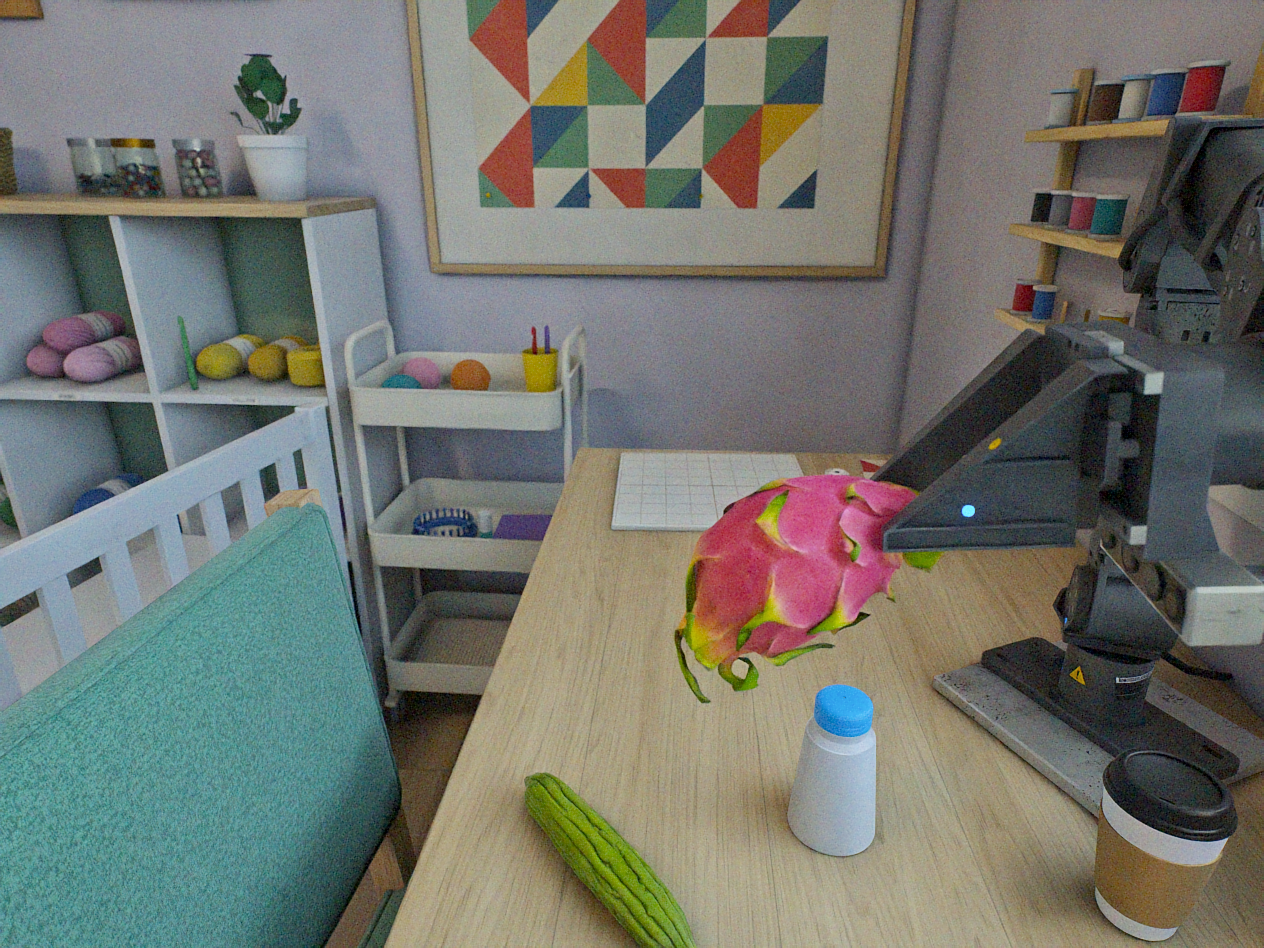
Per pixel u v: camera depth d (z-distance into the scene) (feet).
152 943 1.643
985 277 4.524
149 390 5.408
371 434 5.849
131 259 5.044
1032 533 1.058
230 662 1.915
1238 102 2.498
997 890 1.764
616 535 3.407
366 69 5.578
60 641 3.419
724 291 5.960
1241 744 2.140
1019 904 1.732
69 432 6.146
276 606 2.118
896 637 2.683
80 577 6.294
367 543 5.826
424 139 5.642
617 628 2.732
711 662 1.199
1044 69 3.859
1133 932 1.653
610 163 5.637
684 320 6.058
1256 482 1.029
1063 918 1.702
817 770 1.806
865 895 1.749
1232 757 2.046
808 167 5.560
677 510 3.585
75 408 6.199
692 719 2.290
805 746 1.839
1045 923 1.690
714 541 1.182
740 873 1.801
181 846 1.734
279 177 5.165
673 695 2.392
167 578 3.988
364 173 5.829
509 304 6.104
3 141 5.571
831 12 5.221
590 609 2.848
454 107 5.578
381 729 2.638
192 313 5.663
